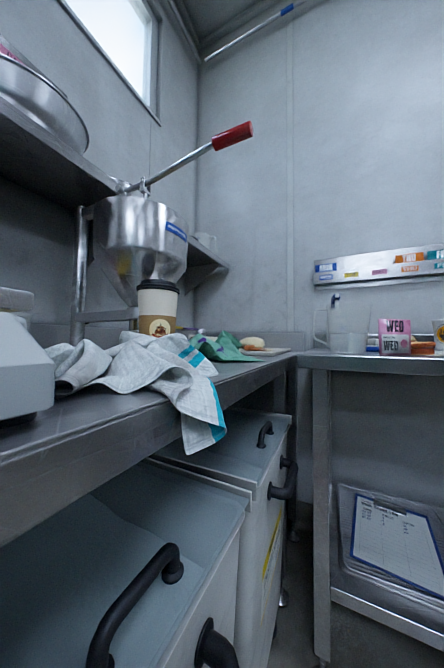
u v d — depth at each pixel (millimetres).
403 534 721
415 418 959
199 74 1550
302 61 1245
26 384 126
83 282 689
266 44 1344
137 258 487
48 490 122
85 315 654
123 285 519
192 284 1363
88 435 143
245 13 1382
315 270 1135
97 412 166
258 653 485
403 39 1046
